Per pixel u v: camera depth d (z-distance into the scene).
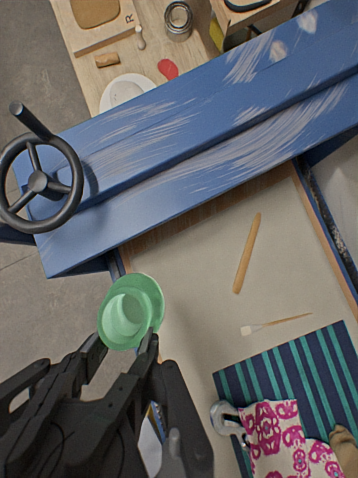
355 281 0.497
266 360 0.483
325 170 0.523
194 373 0.485
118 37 0.647
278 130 0.316
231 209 0.522
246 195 0.526
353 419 0.467
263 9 0.388
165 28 0.639
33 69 1.519
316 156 0.508
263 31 0.565
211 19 0.656
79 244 0.305
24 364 1.317
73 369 0.120
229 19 0.375
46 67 1.518
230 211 0.522
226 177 0.310
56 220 0.242
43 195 0.261
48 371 0.125
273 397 0.475
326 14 0.333
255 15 0.391
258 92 0.296
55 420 0.091
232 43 0.570
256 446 0.430
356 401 0.471
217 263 0.509
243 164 0.312
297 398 0.474
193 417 0.090
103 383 1.295
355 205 0.479
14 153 0.256
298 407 0.472
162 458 0.082
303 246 0.509
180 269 0.510
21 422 0.081
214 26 0.613
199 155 0.315
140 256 0.515
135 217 0.307
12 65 1.525
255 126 0.317
